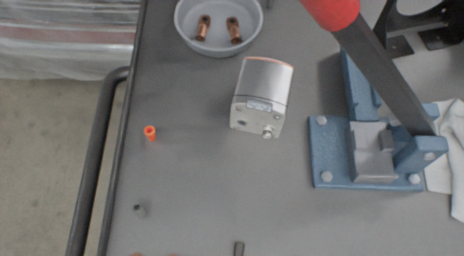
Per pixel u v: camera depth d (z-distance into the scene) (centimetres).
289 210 45.3
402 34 58.2
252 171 47.5
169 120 50.5
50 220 131.2
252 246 43.3
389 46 56.7
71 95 154.5
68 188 136.6
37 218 131.5
